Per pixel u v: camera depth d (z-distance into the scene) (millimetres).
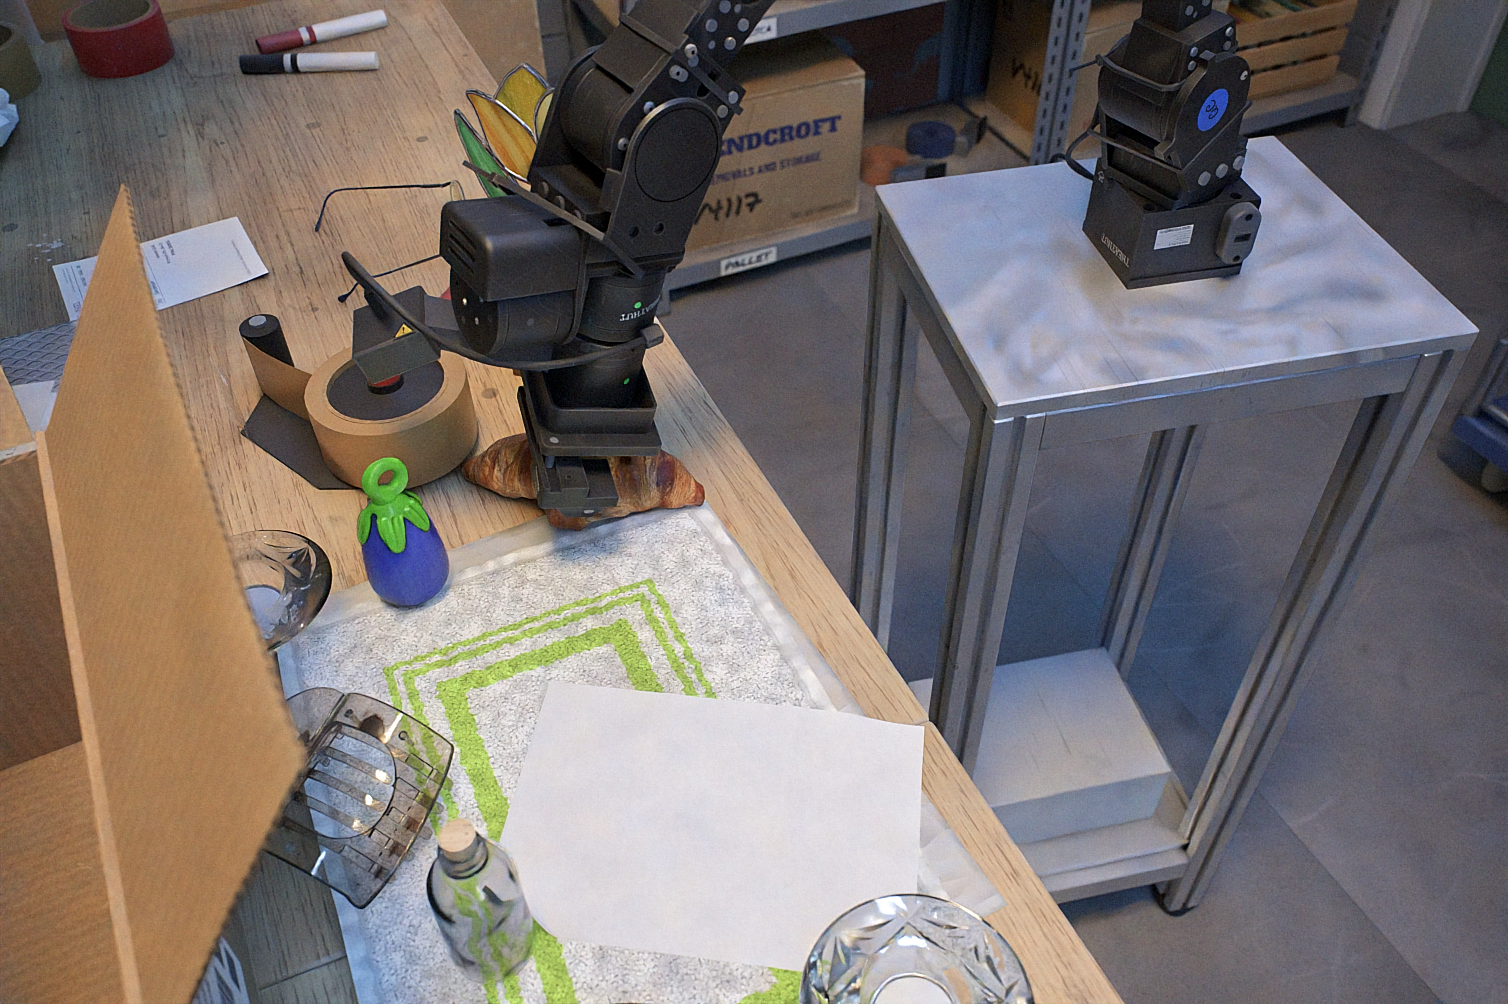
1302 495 2079
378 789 648
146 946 370
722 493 809
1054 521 2044
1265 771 1697
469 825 517
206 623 359
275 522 796
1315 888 1573
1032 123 2751
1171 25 829
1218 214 934
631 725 673
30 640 617
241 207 1072
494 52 2007
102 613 447
